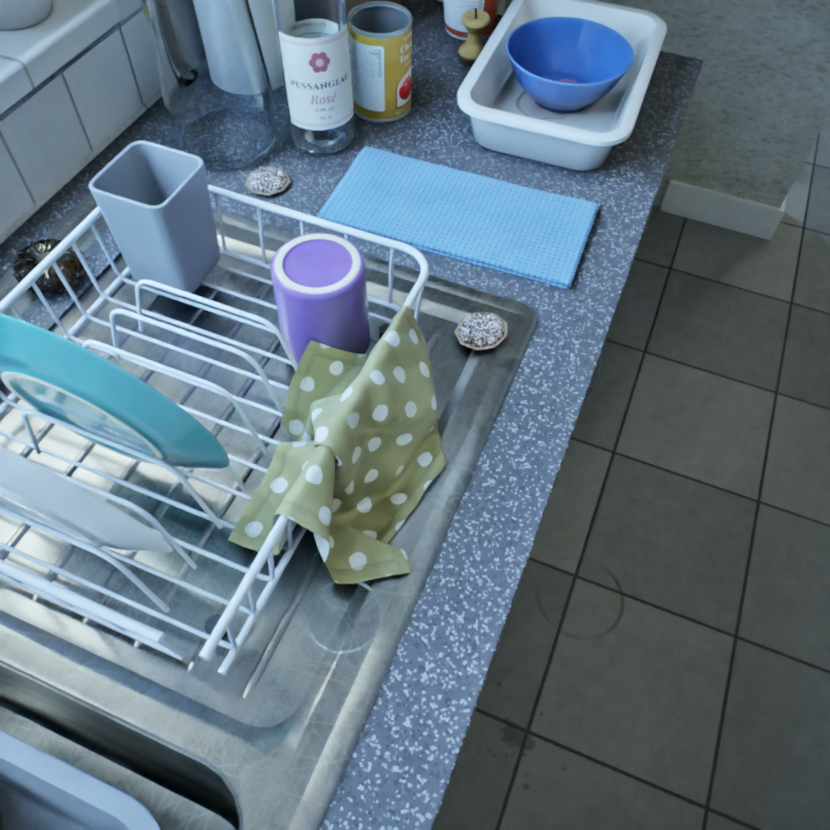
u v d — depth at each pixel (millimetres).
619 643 1458
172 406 449
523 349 692
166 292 733
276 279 590
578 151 823
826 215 2211
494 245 768
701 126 1982
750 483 1673
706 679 1421
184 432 473
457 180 831
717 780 1319
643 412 1781
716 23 1776
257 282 744
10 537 580
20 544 577
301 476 513
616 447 1722
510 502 602
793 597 1519
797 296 2015
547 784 1310
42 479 397
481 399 658
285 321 619
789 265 2084
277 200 811
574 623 1479
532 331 706
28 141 757
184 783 604
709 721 1377
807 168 2340
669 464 1698
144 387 437
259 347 696
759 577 1543
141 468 618
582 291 741
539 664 1431
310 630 542
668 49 1864
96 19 773
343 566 551
